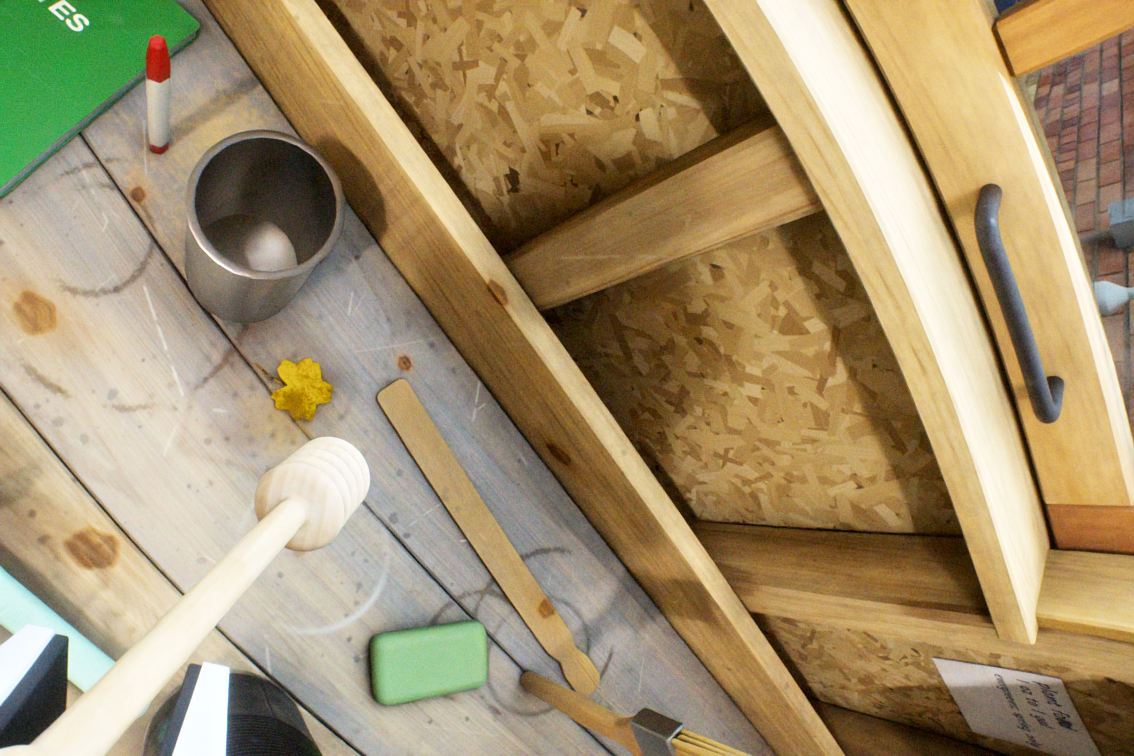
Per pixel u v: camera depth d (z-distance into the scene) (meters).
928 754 0.497
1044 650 0.269
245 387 0.349
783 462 0.416
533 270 0.355
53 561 0.274
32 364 0.280
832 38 0.191
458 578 0.413
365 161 0.356
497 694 0.417
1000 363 0.253
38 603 0.257
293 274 0.268
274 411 0.357
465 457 0.428
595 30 0.291
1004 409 0.250
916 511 0.358
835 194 0.194
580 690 0.453
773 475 0.433
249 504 0.342
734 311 0.359
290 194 0.322
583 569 0.473
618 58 0.294
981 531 0.238
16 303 0.277
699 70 0.271
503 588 0.427
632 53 0.287
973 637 0.300
